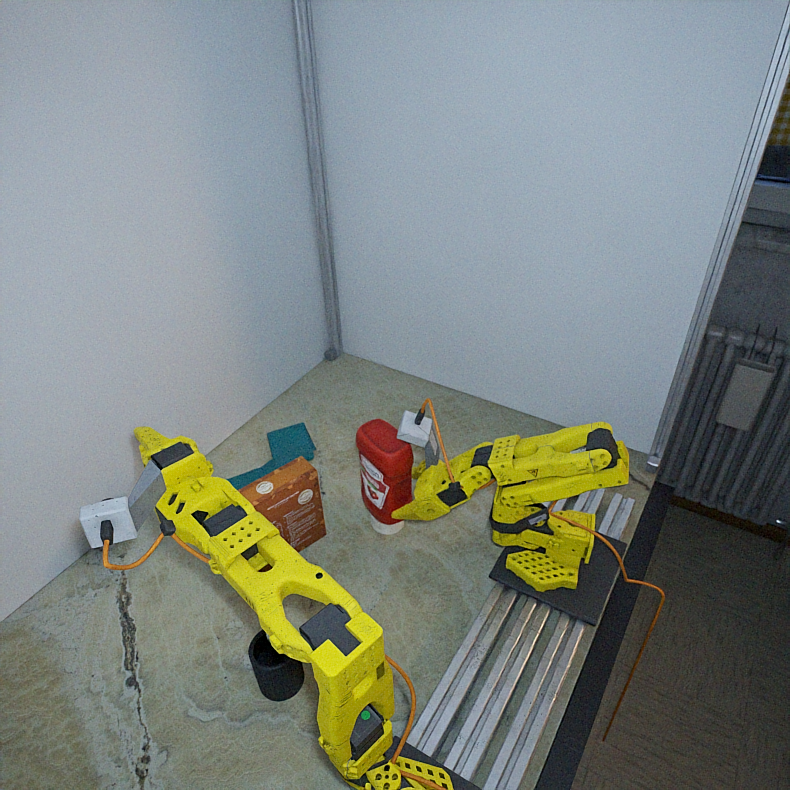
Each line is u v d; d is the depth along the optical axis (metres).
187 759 0.627
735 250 1.516
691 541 1.912
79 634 0.743
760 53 0.628
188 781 0.610
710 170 0.711
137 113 0.707
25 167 0.619
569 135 0.773
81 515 0.472
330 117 0.946
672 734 1.456
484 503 0.898
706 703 1.512
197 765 0.622
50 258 0.671
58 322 0.703
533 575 0.733
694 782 1.372
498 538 0.756
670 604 1.736
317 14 0.864
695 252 0.769
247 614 0.760
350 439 1.018
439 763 0.585
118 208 0.724
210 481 0.544
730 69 0.649
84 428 0.778
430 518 0.751
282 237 0.992
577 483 0.654
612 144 0.752
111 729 0.652
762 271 1.509
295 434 1.018
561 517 0.718
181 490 0.535
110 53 0.658
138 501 0.496
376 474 0.783
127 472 0.862
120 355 0.791
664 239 0.781
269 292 1.006
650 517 0.873
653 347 0.869
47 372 0.710
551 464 0.647
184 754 0.631
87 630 0.747
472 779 0.596
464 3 0.754
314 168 0.995
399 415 1.065
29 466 0.727
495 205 0.880
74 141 0.654
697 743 1.438
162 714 0.664
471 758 0.594
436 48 0.802
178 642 0.732
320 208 1.030
